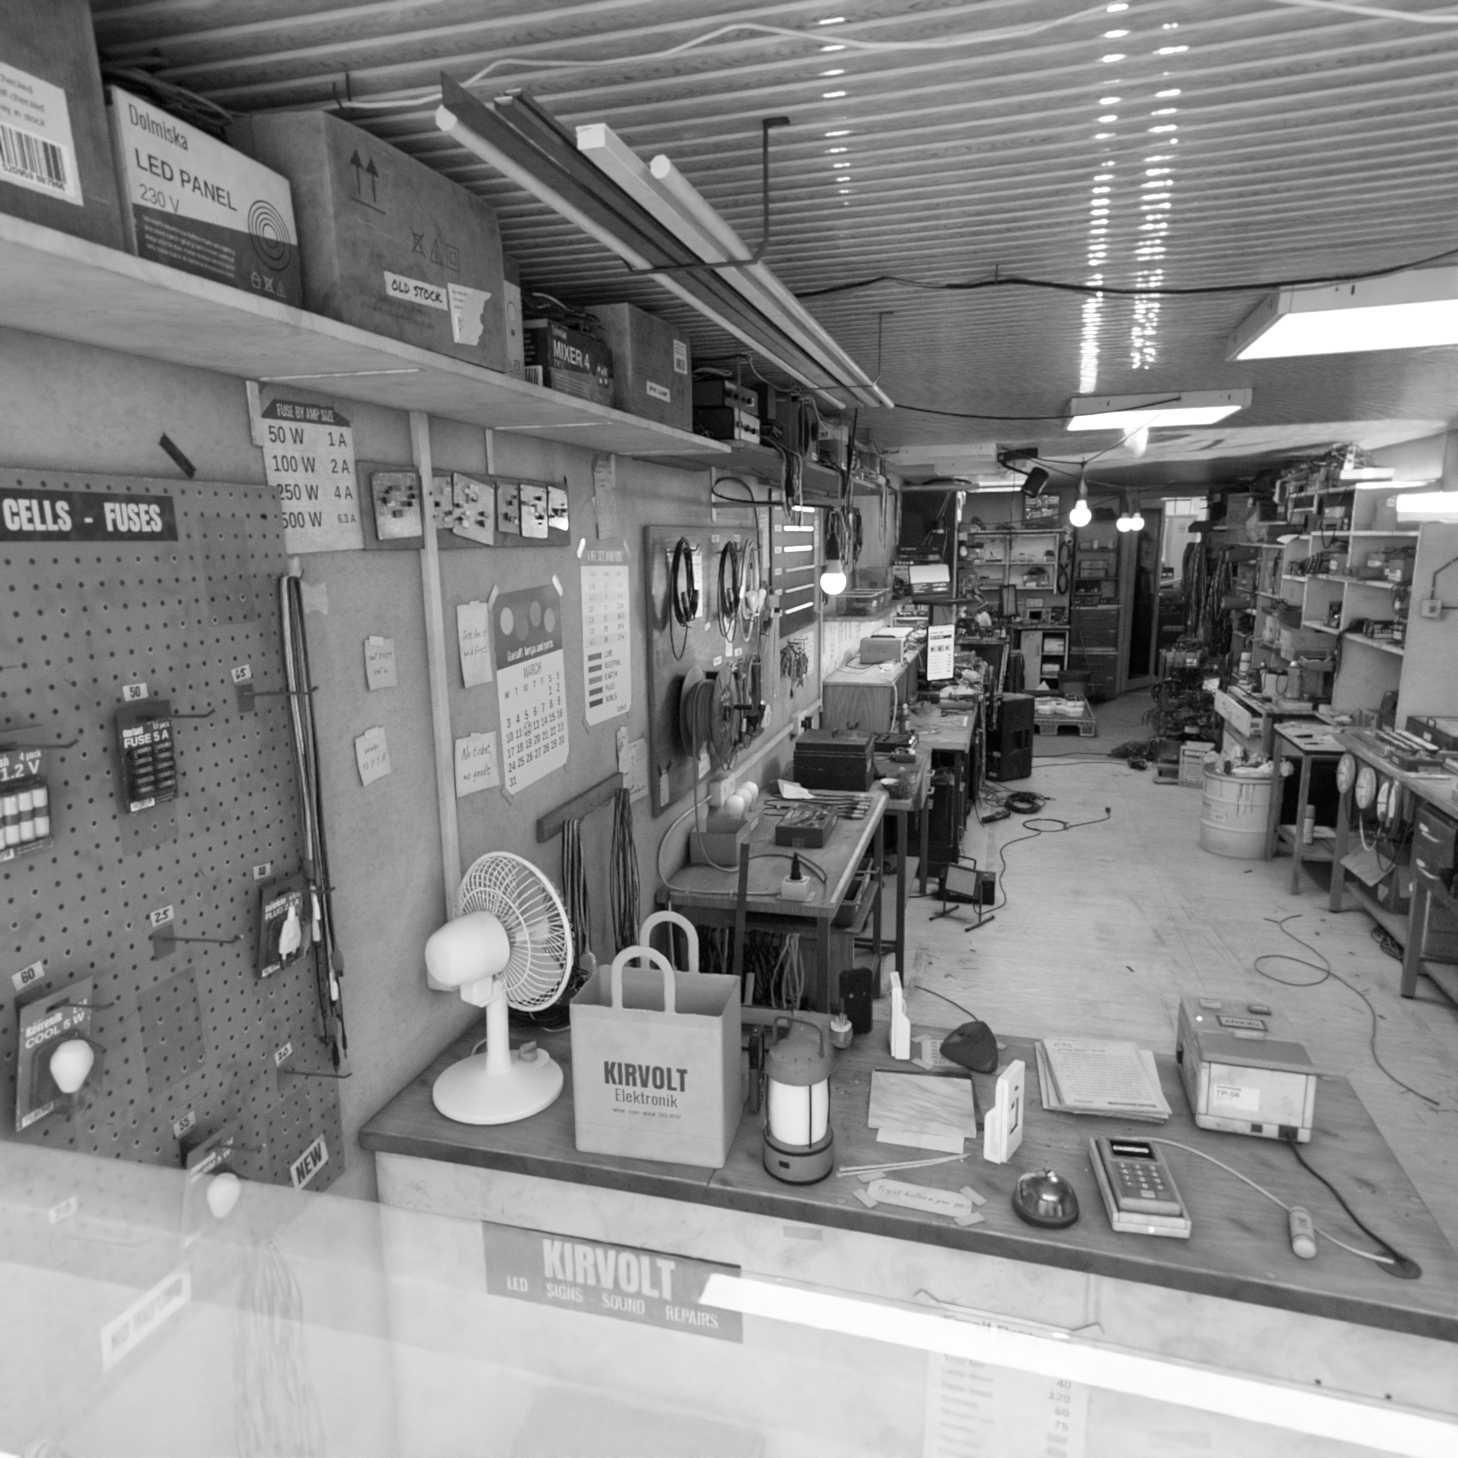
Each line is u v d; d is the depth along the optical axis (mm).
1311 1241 1271
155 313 930
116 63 879
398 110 1172
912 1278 1400
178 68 1081
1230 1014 1634
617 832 2482
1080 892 5258
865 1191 1405
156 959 1163
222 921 1258
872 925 4323
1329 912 4953
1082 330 2498
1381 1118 3238
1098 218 1604
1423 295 1999
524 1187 1551
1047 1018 3904
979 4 967
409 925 1690
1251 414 4420
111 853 1100
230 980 1276
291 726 1341
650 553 2690
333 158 1053
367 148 1101
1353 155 1373
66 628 1039
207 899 1233
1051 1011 3960
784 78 1100
